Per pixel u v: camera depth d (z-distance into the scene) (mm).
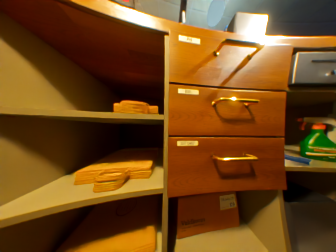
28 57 297
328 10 1923
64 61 375
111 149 659
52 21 271
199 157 268
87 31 278
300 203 393
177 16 1742
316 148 468
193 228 398
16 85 275
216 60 274
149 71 431
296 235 385
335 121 460
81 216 467
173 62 252
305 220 396
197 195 405
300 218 391
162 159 533
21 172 284
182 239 388
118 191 274
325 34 2322
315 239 402
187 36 258
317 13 1929
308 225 398
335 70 340
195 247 368
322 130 470
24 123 283
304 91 351
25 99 285
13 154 271
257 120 300
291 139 606
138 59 360
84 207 475
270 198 357
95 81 511
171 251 357
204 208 408
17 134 274
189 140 262
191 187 264
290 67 335
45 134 319
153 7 1648
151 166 364
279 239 348
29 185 300
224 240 394
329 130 493
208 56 270
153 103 817
